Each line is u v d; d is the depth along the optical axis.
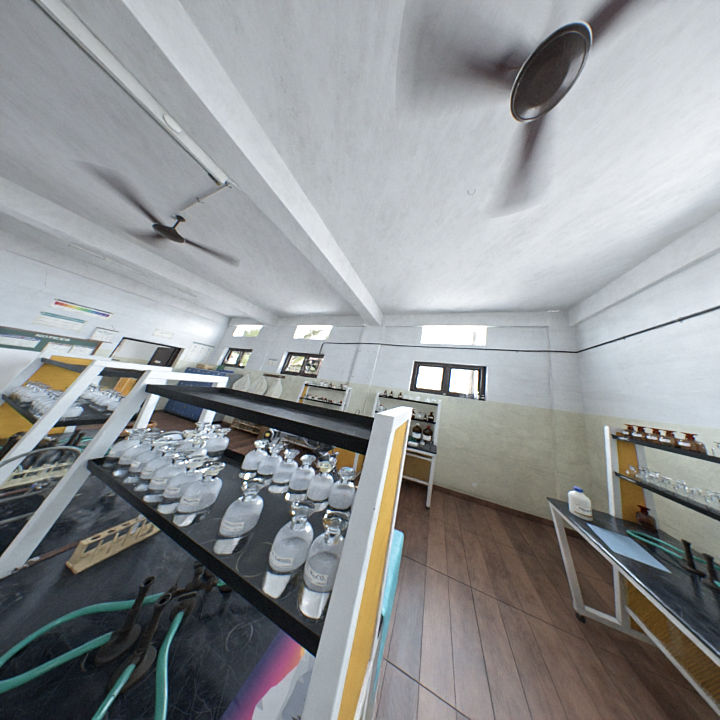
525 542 1.703
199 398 0.551
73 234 2.045
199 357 4.812
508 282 2.191
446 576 1.275
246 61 0.879
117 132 1.233
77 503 0.741
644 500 1.198
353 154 1.178
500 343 2.807
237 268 2.696
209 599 0.495
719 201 1.161
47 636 0.395
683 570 0.828
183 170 1.420
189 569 0.560
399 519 1.778
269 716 0.337
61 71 0.993
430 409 2.791
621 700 0.817
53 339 2.978
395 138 1.076
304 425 0.403
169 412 4.205
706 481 1.160
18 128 1.290
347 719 0.309
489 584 1.260
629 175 1.097
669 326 1.453
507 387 2.571
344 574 0.263
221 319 5.133
